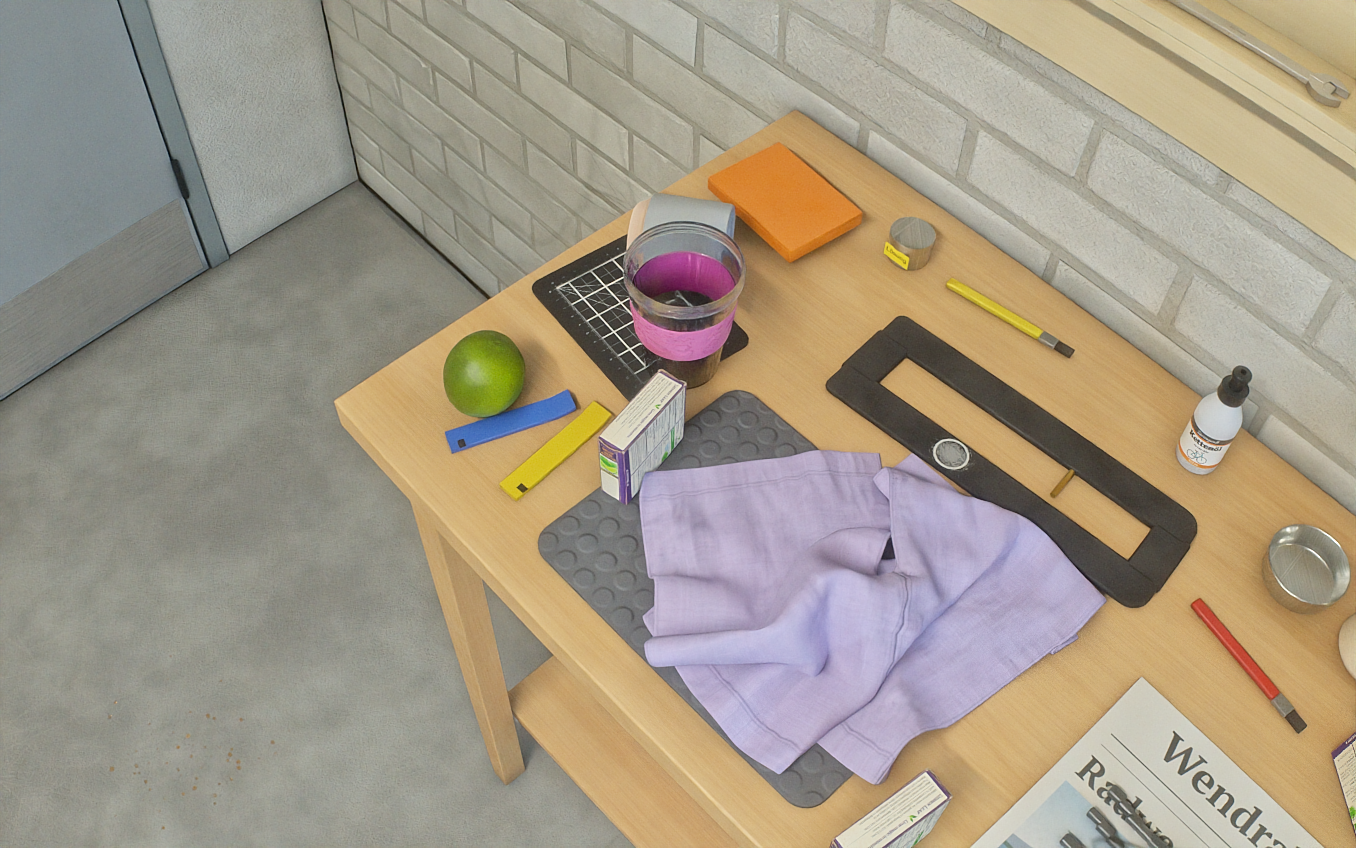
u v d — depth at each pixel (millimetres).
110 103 1968
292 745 1792
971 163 1188
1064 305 1169
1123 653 946
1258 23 831
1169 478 1049
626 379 1099
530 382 1097
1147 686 926
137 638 1887
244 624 1912
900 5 1139
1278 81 768
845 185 1261
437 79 1991
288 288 2349
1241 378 965
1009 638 946
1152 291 1095
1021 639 946
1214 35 817
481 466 1042
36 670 1842
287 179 2395
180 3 1962
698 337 1020
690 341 1021
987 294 1175
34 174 1935
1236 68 785
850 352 1126
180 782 1746
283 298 2333
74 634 1885
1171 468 1056
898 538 956
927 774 812
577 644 945
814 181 1219
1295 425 1045
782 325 1144
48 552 1976
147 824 1702
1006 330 1148
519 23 1688
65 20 1805
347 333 2282
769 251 1201
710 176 1219
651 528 999
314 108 2333
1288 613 968
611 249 1194
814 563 917
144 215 2169
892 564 975
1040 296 1175
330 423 2156
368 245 2421
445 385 1040
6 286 2024
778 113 1371
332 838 1708
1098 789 875
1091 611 947
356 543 2010
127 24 1900
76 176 2004
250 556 1988
